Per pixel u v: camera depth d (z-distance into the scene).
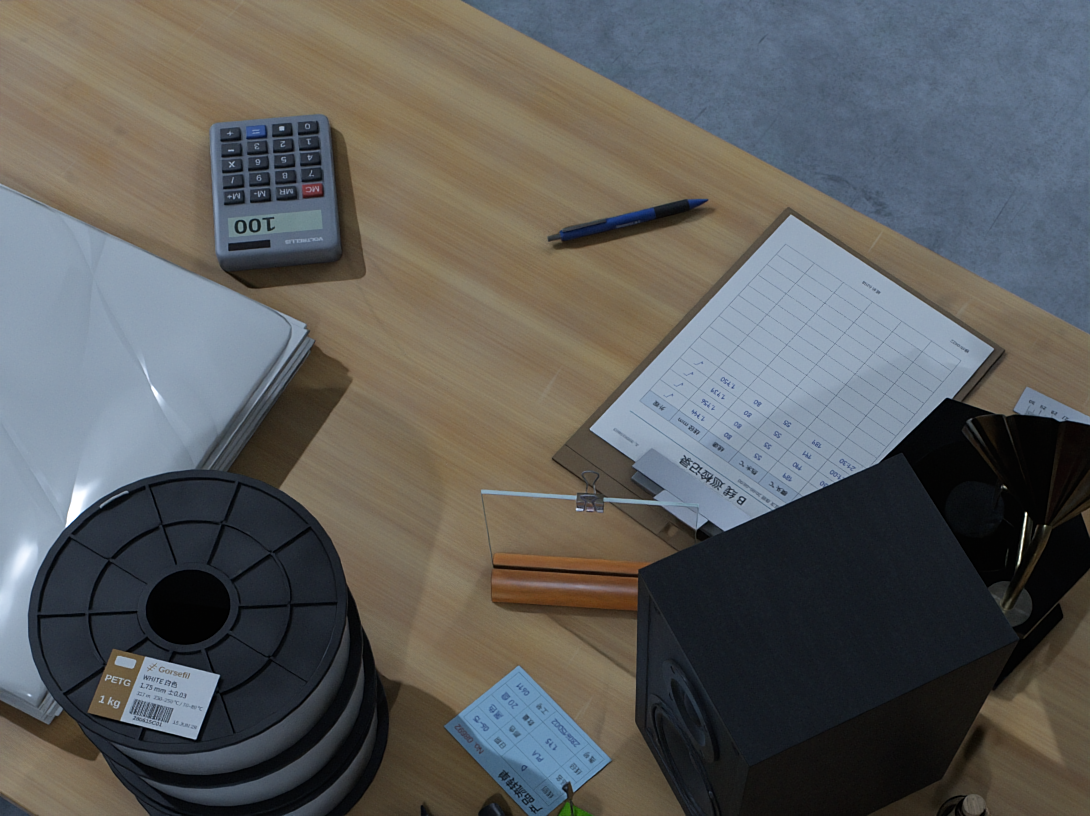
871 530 1.012
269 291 1.354
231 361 1.287
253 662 1.035
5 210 1.326
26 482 1.255
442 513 1.295
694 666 0.978
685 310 1.363
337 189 1.388
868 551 1.007
